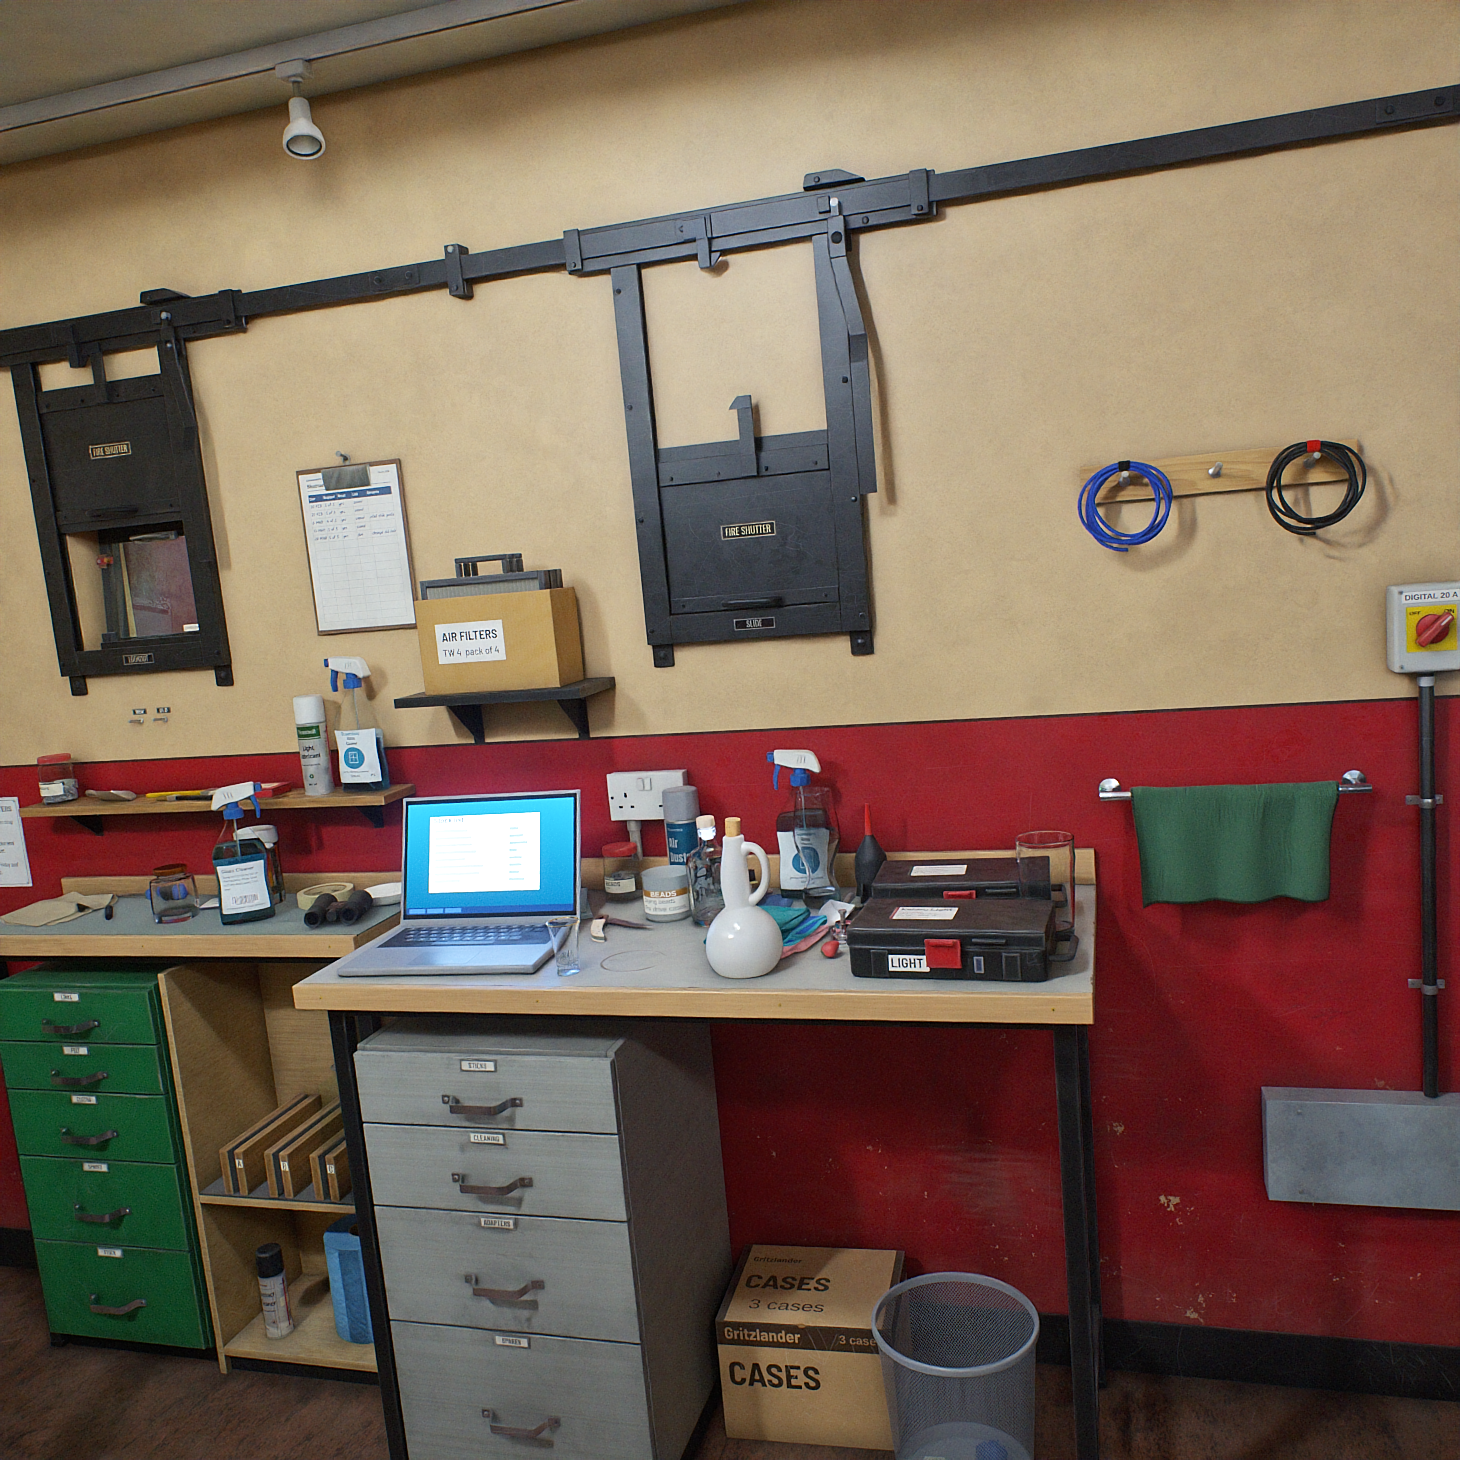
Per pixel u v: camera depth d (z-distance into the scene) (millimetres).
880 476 2155
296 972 2638
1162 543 2048
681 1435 2101
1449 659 1904
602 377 2262
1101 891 2164
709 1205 2292
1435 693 1973
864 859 2156
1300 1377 2199
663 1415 2027
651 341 2227
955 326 2082
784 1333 2151
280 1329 2522
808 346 2153
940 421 2113
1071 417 2055
